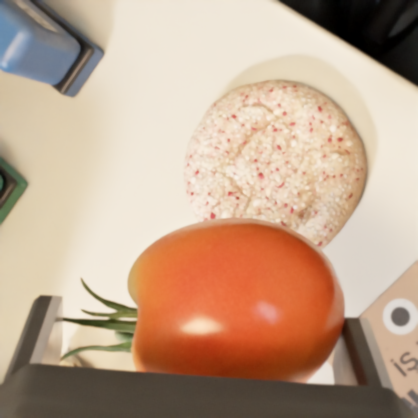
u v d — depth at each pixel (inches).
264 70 15.87
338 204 14.81
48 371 9.13
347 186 14.78
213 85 16.20
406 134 14.94
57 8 17.43
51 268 17.30
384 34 37.41
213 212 15.59
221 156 15.60
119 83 16.88
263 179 15.32
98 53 16.78
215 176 15.62
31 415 8.51
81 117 17.16
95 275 16.95
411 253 14.85
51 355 10.93
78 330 17.05
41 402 8.69
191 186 15.77
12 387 9.05
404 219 14.91
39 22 15.49
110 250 16.85
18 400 8.72
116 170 16.85
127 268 16.72
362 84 15.23
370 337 11.25
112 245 16.84
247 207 15.41
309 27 15.59
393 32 43.22
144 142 16.66
